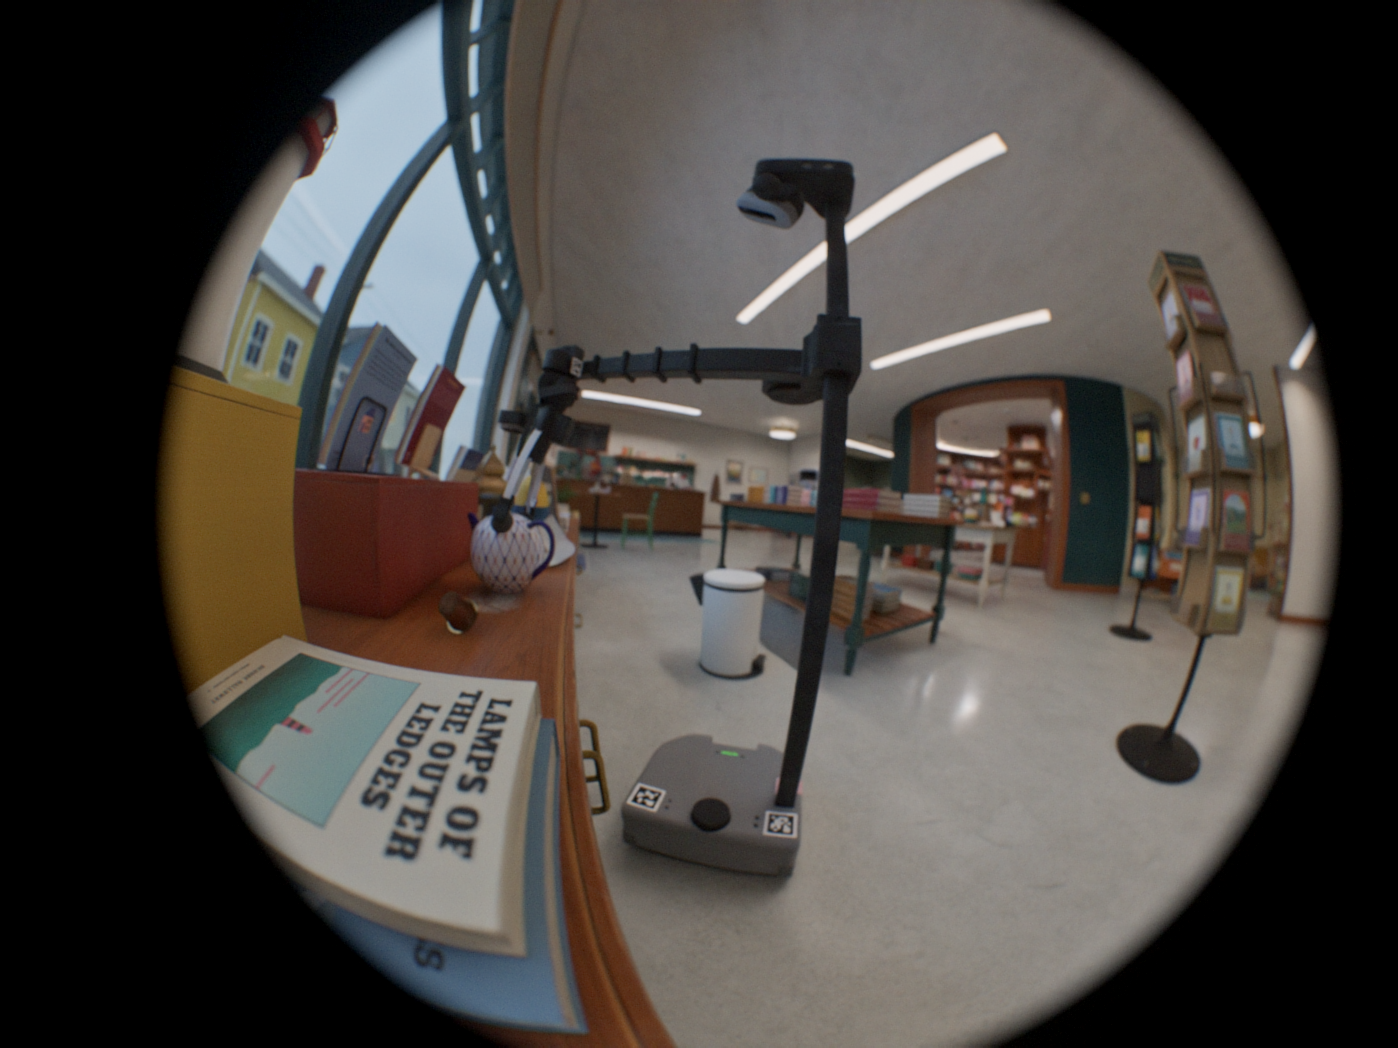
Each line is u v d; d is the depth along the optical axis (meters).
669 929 0.261
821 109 0.906
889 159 1.160
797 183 0.437
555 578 0.625
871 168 1.263
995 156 0.857
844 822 0.554
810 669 0.480
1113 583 2.598
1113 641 1.329
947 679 1.266
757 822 0.441
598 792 0.582
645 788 0.497
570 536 1.238
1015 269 1.714
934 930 0.215
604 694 1.034
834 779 0.715
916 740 0.860
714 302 3.087
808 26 0.399
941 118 0.760
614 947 0.051
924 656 1.541
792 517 1.845
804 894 0.358
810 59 0.595
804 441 9.516
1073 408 2.923
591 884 0.083
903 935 0.224
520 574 0.462
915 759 0.765
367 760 0.054
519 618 0.394
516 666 0.275
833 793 0.660
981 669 1.325
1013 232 1.368
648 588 2.542
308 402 0.318
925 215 1.534
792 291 2.787
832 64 0.606
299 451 0.316
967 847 0.400
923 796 0.605
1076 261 1.302
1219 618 0.275
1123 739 0.499
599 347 4.193
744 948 0.235
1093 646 1.337
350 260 0.301
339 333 0.352
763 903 0.339
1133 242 0.792
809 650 0.481
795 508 1.722
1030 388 3.339
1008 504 7.643
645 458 7.870
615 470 7.681
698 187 1.570
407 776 0.062
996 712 0.940
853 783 0.693
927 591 3.083
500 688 0.152
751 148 1.236
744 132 1.116
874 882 0.368
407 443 0.471
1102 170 0.501
